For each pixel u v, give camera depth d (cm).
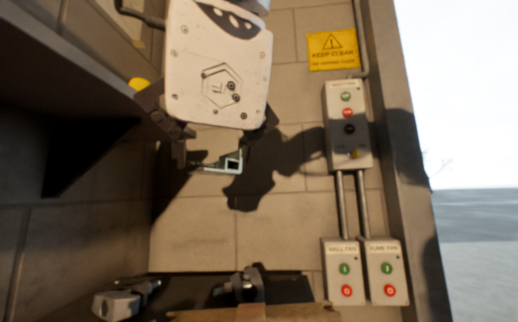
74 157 31.1
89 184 37.0
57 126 31.9
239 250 51.0
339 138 47.9
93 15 39.6
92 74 20.6
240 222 52.2
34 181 28.8
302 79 58.2
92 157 30.9
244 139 22.8
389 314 46.0
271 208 52.2
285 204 52.2
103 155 31.3
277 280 35.0
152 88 16.6
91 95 24.6
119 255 43.0
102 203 39.5
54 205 31.2
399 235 44.9
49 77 20.7
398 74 49.5
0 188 25.3
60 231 31.9
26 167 28.0
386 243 43.2
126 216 45.4
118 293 27.2
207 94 16.4
